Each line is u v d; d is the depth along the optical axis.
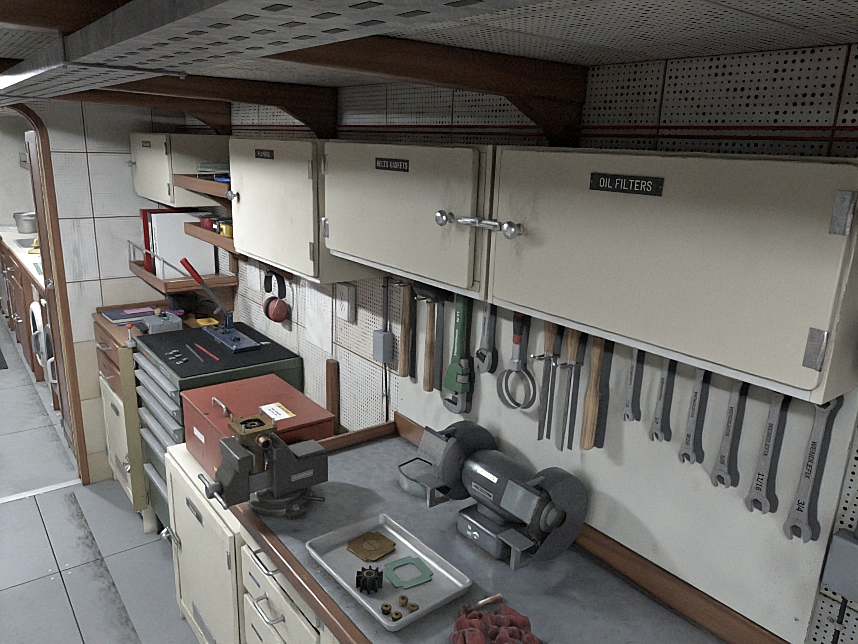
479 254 1.279
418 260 1.413
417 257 1.414
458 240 1.296
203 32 0.517
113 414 3.159
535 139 1.458
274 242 1.966
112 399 3.096
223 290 3.046
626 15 0.811
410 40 1.052
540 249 1.125
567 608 1.303
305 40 0.543
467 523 1.505
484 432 1.594
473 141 1.619
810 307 0.789
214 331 2.774
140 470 2.898
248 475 1.543
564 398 1.448
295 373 2.569
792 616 1.103
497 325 1.590
